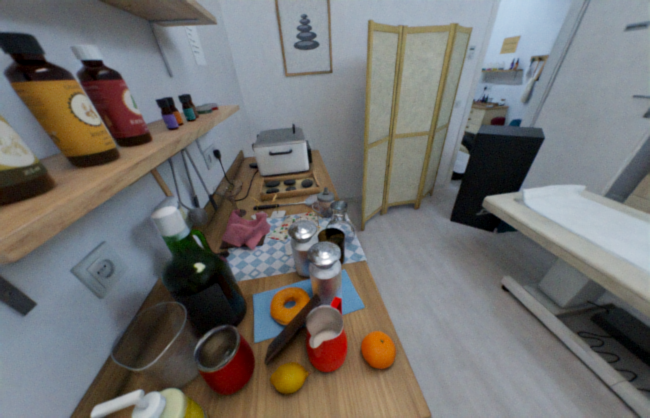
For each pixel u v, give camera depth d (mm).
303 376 407
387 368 439
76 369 379
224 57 1586
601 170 2074
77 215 226
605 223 1193
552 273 1366
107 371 414
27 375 316
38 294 341
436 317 1441
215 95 1281
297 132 1380
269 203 1048
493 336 1320
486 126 1975
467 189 2066
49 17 415
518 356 1223
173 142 421
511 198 1476
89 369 399
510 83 3439
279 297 548
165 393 330
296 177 1245
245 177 1346
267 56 1871
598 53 1987
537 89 2515
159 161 371
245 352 405
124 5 574
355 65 2011
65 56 435
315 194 1062
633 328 1204
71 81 275
